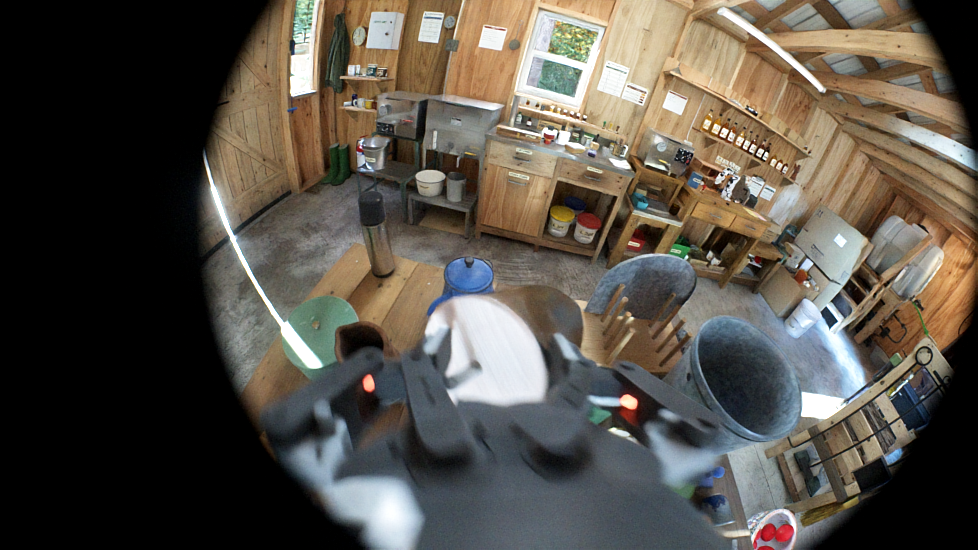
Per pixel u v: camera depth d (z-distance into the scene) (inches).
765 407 17.09
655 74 79.78
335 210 63.54
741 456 40.63
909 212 94.32
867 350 90.41
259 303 28.84
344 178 76.57
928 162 43.95
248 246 35.27
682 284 29.66
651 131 78.81
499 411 2.52
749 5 58.39
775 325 89.25
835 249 87.52
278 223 47.03
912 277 71.85
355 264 23.93
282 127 46.33
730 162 95.05
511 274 72.48
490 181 69.90
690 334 24.91
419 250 66.49
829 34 36.60
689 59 76.74
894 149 59.03
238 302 24.78
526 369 5.14
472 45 69.61
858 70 58.29
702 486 15.89
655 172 81.06
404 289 24.63
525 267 76.91
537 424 2.03
